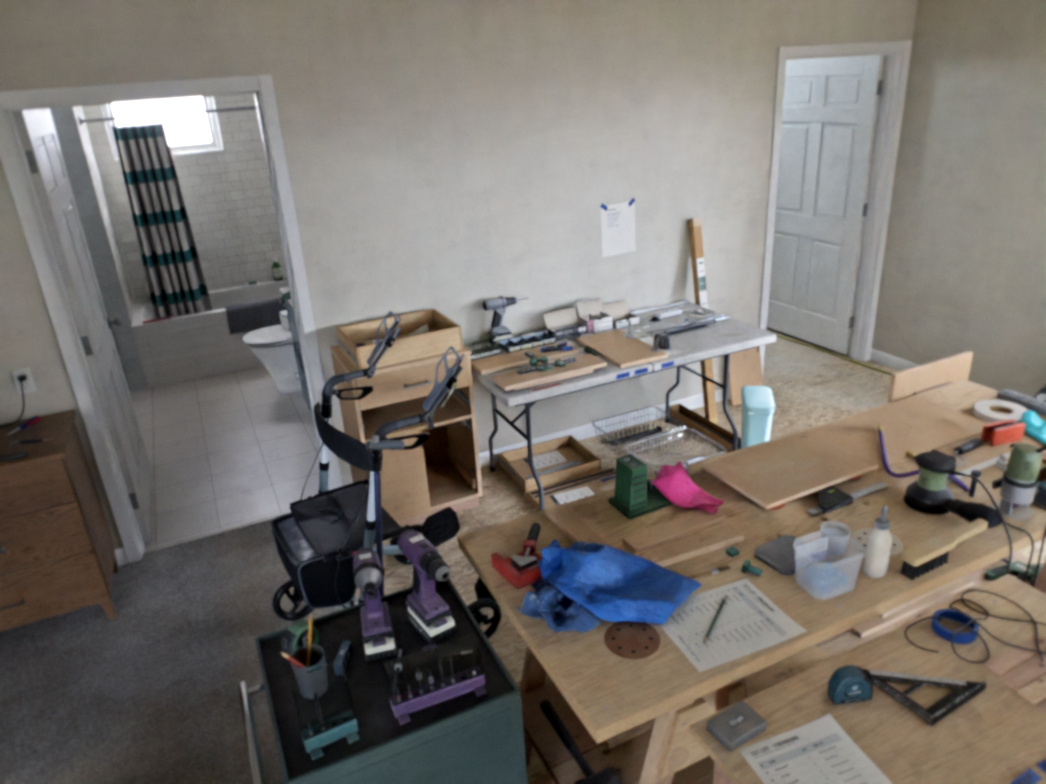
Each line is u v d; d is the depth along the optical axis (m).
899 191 4.841
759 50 4.085
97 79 2.856
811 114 5.178
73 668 2.893
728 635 1.650
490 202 3.715
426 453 4.003
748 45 4.044
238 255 6.314
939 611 1.731
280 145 3.203
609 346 3.709
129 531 3.483
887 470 2.228
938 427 2.488
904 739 1.441
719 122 4.131
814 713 1.513
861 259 5.131
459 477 3.894
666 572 1.824
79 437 3.247
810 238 5.438
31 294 3.003
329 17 3.128
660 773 1.672
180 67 2.960
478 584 2.886
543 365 3.416
